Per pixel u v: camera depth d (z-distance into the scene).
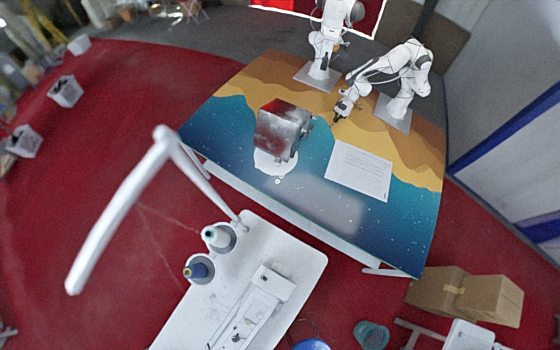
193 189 1.902
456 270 0.989
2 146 2.056
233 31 3.341
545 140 0.722
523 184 1.123
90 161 2.076
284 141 0.971
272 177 1.094
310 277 0.893
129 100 2.547
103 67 3.204
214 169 1.739
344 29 3.455
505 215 1.559
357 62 2.850
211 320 0.794
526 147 0.912
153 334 1.263
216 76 2.655
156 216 1.776
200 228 1.736
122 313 1.317
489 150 1.284
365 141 1.197
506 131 1.011
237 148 1.176
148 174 0.223
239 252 0.951
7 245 1.402
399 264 0.865
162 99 2.492
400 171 1.103
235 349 0.561
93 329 1.174
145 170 0.217
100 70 3.161
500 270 1.318
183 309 0.811
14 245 1.426
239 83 1.436
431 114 2.388
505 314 0.500
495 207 1.637
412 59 0.746
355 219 0.985
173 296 1.451
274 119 0.921
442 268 1.136
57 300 1.232
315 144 1.184
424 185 1.058
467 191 1.834
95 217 1.742
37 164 2.096
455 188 1.859
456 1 1.644
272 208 1.586
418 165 1.121
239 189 1.657
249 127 1.243
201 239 1.692
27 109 3.018
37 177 1.976
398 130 1.244
